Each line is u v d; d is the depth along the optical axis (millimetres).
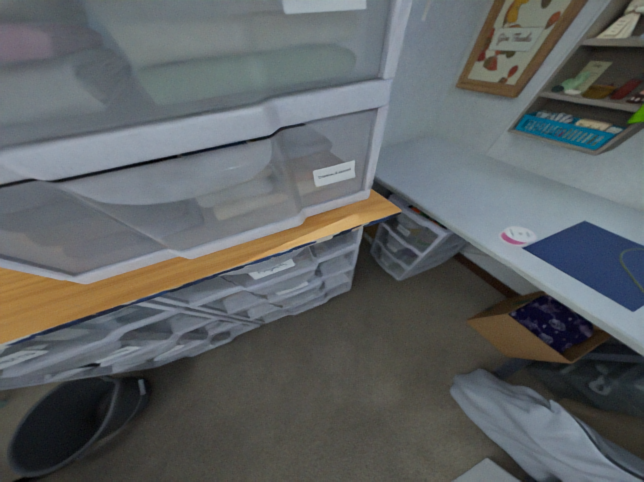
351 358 956
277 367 950
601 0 457
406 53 642
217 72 170
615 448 464
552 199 617
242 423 824
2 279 325
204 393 900
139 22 163
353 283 1222
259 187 319
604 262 459
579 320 776
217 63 168
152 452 784
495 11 590
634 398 679
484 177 717
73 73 156
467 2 588
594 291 419
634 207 573
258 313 867
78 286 307
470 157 817
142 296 288
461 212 604
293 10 146
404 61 660
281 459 750
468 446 742
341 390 876
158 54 151
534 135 617
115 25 160
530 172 720
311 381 905
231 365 968
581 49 482
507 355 908
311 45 197
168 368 976
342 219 370
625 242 492
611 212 565
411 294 1151
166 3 163
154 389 922
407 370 910
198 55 160
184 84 168
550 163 674
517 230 513
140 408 837
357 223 361
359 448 756
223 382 923
